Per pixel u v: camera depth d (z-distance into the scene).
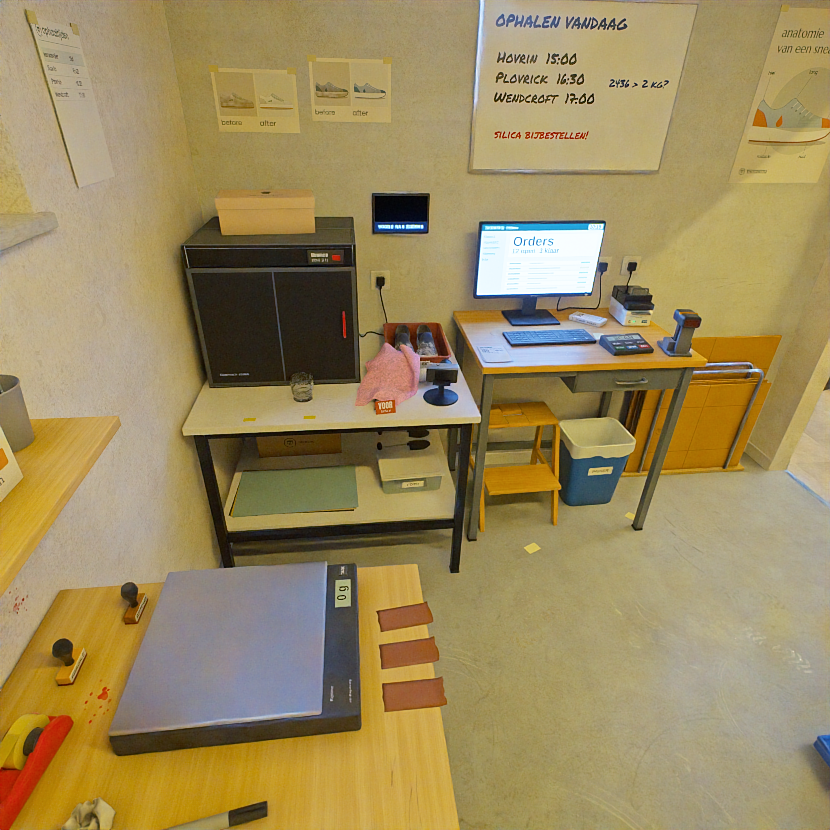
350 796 0.724
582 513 2.589
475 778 1.563
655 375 2.060
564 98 2.041
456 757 1.612
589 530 2.486
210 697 0.779
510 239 2.163
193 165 2.033
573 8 1.899
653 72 2.030
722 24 1.989
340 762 0.761
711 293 2.553
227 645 0.853
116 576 1.263
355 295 1.821
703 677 1.855
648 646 1.956
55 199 1.070
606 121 2.099
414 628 0.956
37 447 0.734
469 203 2.216
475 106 2.019
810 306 2.617
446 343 2.171
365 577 1.057
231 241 1.746
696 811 1.503
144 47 1.591
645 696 1.790
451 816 0.706
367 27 1.874
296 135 2.019
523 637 1.978
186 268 1.718
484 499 2.667
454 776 1.567
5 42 0.937
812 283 2.586
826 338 2.537
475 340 2.139
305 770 0.751
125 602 0.996
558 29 1.926
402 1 1.847
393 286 2.362
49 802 0.714
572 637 1.982
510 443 2.827
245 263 1.736
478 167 2.133
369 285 2.348
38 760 0.730
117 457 1.292
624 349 2.034
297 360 1.922
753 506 2.660
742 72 2.079
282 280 1.768
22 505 0.630
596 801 1.518
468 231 2.274
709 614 2.086
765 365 2.694
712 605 2.124
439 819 0.703
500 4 1.869
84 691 0.846
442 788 0.735
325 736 0.792
